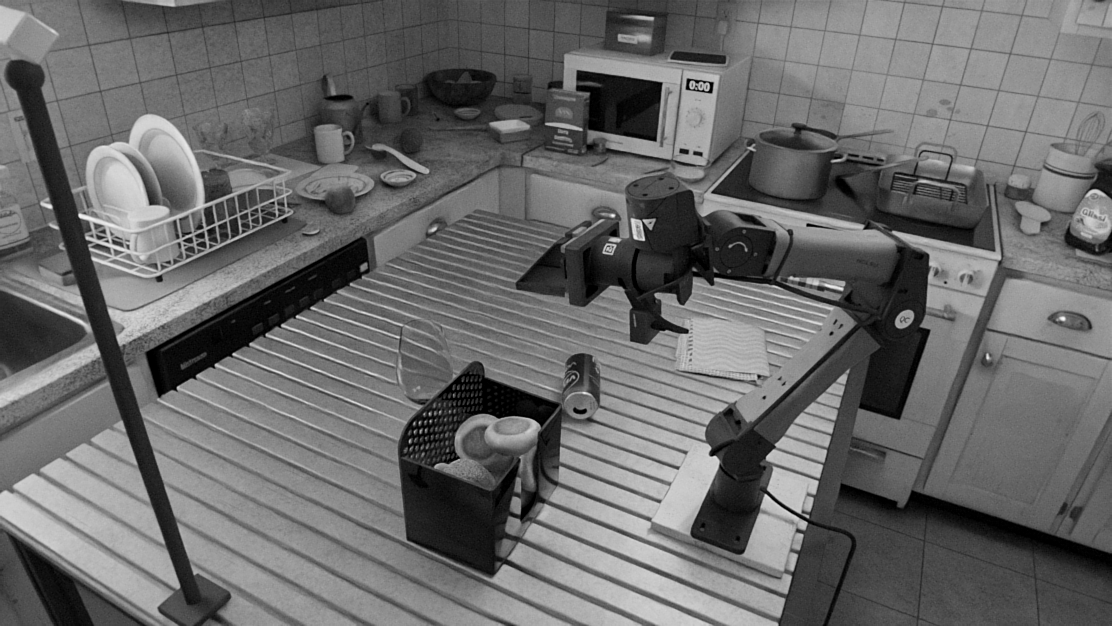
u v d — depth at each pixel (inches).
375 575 35.69
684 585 36.48
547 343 55.08
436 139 92.82
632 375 51.81
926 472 83.43
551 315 58.80
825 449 45.82
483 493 33.26
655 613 34.41
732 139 94.03
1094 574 79.59
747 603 35.08
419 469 34.45
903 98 88.42
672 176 29.85
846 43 88.67
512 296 61.33
